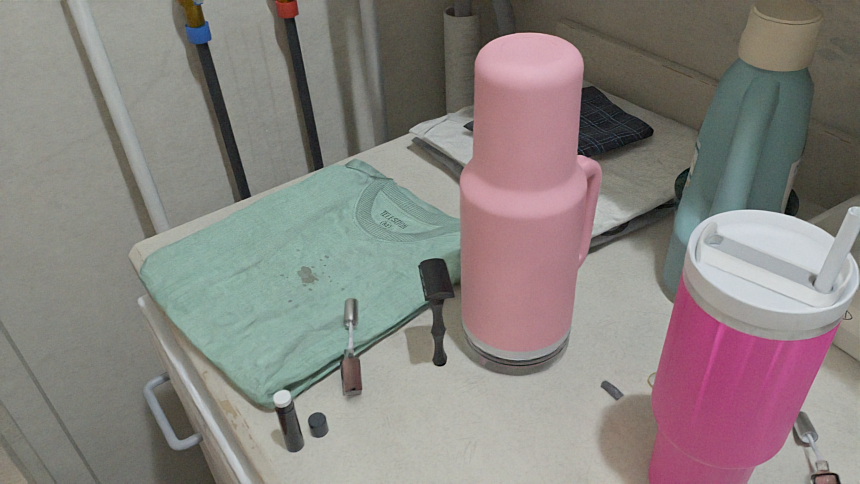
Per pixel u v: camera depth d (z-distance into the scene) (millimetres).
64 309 1041
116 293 1079
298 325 670
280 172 1148
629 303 699
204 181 1073
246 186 1073
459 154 849
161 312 740
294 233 784
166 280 718
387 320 669
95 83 907
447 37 1117
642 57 932
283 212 808
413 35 1169
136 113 958
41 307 1017
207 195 1088
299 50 1013
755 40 591
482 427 593
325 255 758
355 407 615
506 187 515
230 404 627
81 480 1158
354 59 1124
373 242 775
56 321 1043
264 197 833
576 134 509
